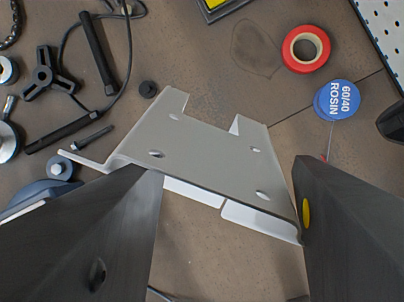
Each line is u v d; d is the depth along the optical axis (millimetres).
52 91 512
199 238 488
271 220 129
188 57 488
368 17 398
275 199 113
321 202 85
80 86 507
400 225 60
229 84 482
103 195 78
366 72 461
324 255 82
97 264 60
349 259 66
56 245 54
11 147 502
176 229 492
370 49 460
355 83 463
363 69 462
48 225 62
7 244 55
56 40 511
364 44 461
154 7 493
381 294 52
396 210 67
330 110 434
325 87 435
